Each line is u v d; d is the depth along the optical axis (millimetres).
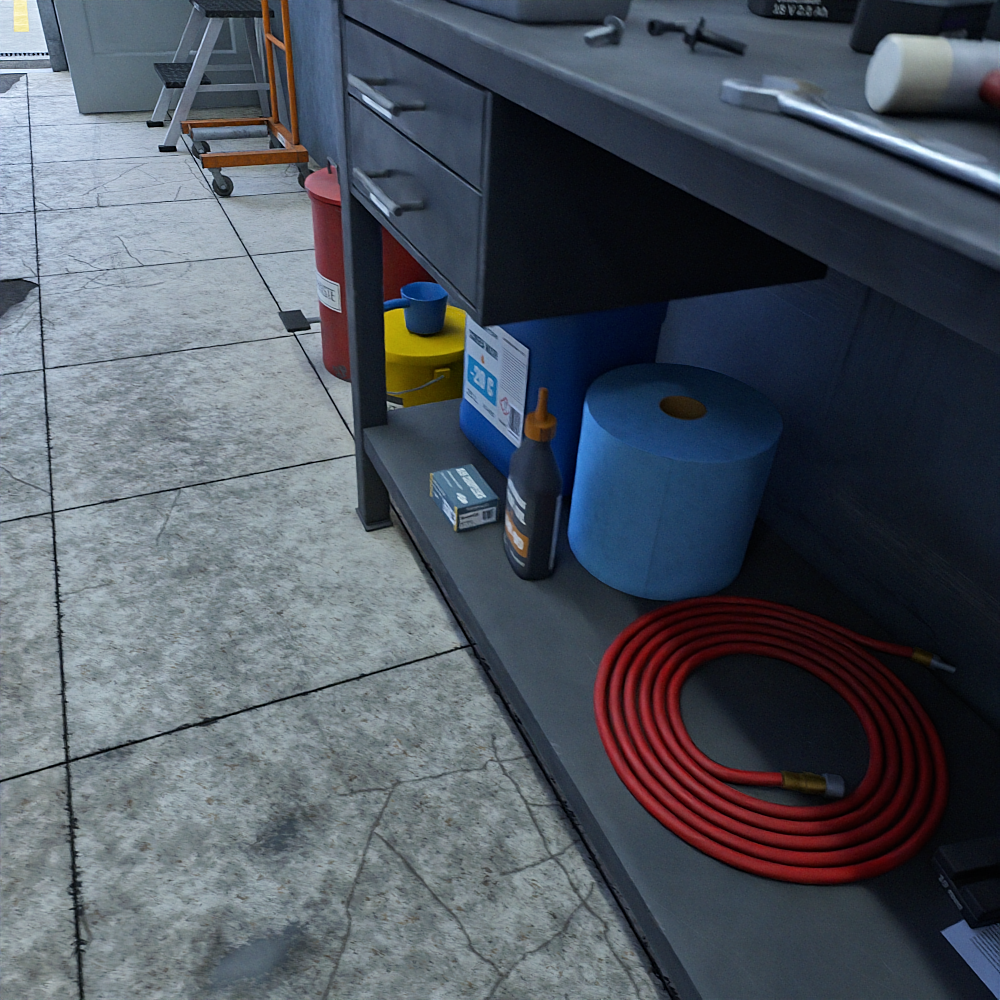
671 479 1042
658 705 992
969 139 475
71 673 1282
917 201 371
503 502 1321
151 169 3331
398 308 1643
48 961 950
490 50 741
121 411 1886
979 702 1057
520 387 1242
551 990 954
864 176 400
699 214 920
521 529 1131
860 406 1133
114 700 1246
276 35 3712
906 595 1128
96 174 3242
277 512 1625
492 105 758
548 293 896
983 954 792
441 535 1247
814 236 448
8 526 1549
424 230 980
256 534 1569
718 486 1048
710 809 884
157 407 1908
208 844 1073
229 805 1118
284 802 1126
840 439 1178
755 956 779
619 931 1012
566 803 1148
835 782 907
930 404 1032
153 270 2530
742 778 916
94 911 997
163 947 969
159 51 3961
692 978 760
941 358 1005
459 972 964
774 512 1338
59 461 1721
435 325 1686
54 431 1808
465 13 784
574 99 634
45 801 1108
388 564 1522
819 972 770
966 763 967
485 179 800
